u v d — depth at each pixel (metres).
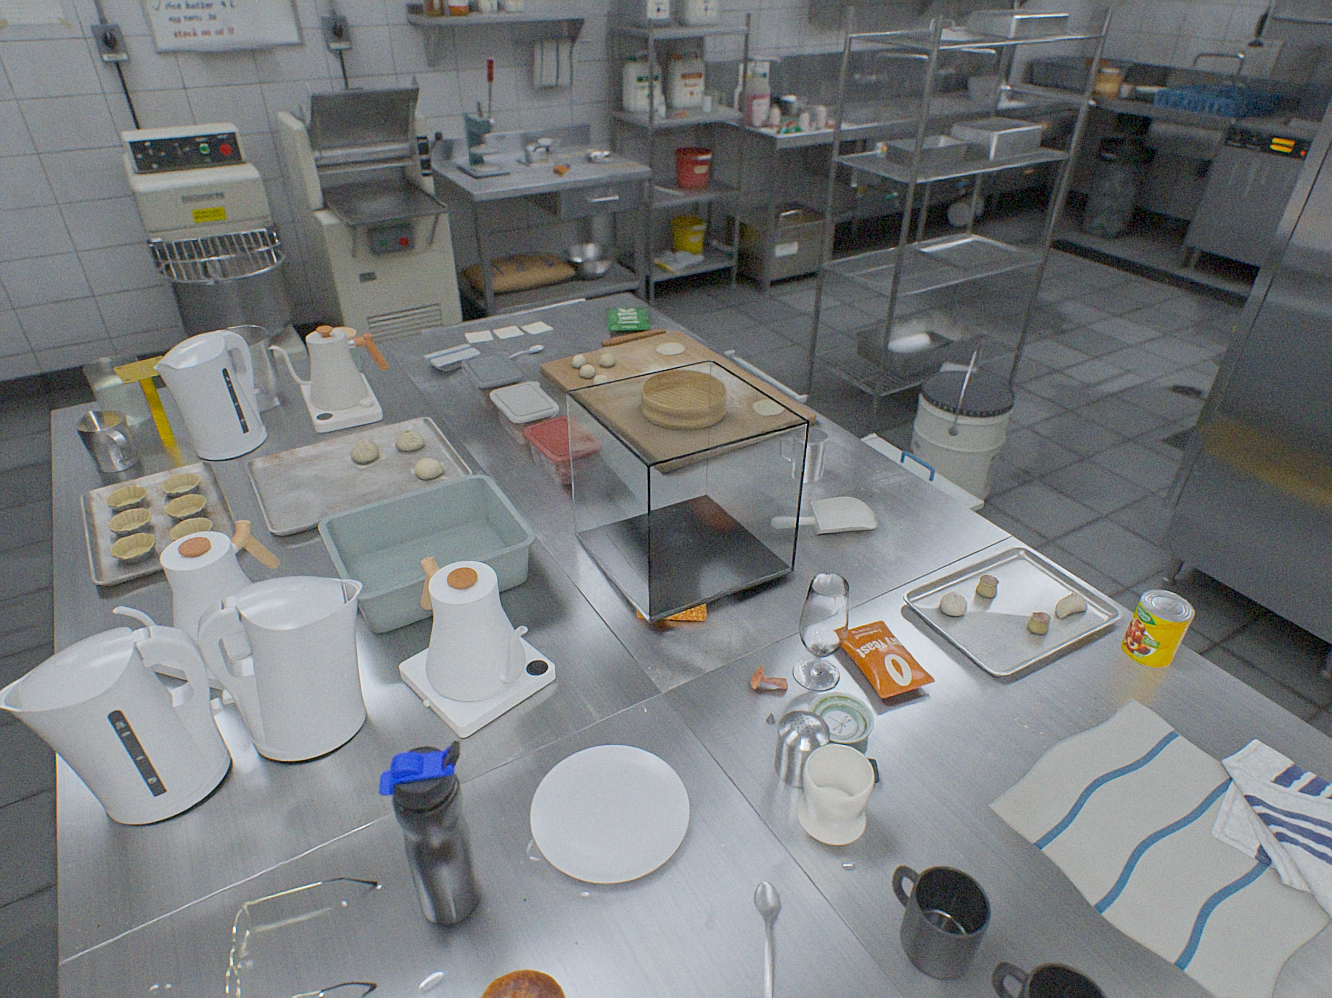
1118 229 5.853
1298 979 0.952
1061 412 3.762
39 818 2.020
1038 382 4.011
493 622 1.225
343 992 0.932
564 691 1.302
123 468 1.814
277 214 3.976
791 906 1.018
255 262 3.592
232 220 3.289
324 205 3.628
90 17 3.294
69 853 1.069
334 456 1.864
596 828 1.091
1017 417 3.721
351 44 3.795
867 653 1.327
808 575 1.540
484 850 1.077
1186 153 5.241
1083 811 1.130
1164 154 5.951
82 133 3.455
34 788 2.090
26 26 3.212
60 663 0.992
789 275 5.022
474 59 4.093
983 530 1.659
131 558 1.528
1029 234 5.963
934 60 2.755
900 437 3.566
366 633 1.405
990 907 0.925
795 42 4.959
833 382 3.994
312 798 1.139
